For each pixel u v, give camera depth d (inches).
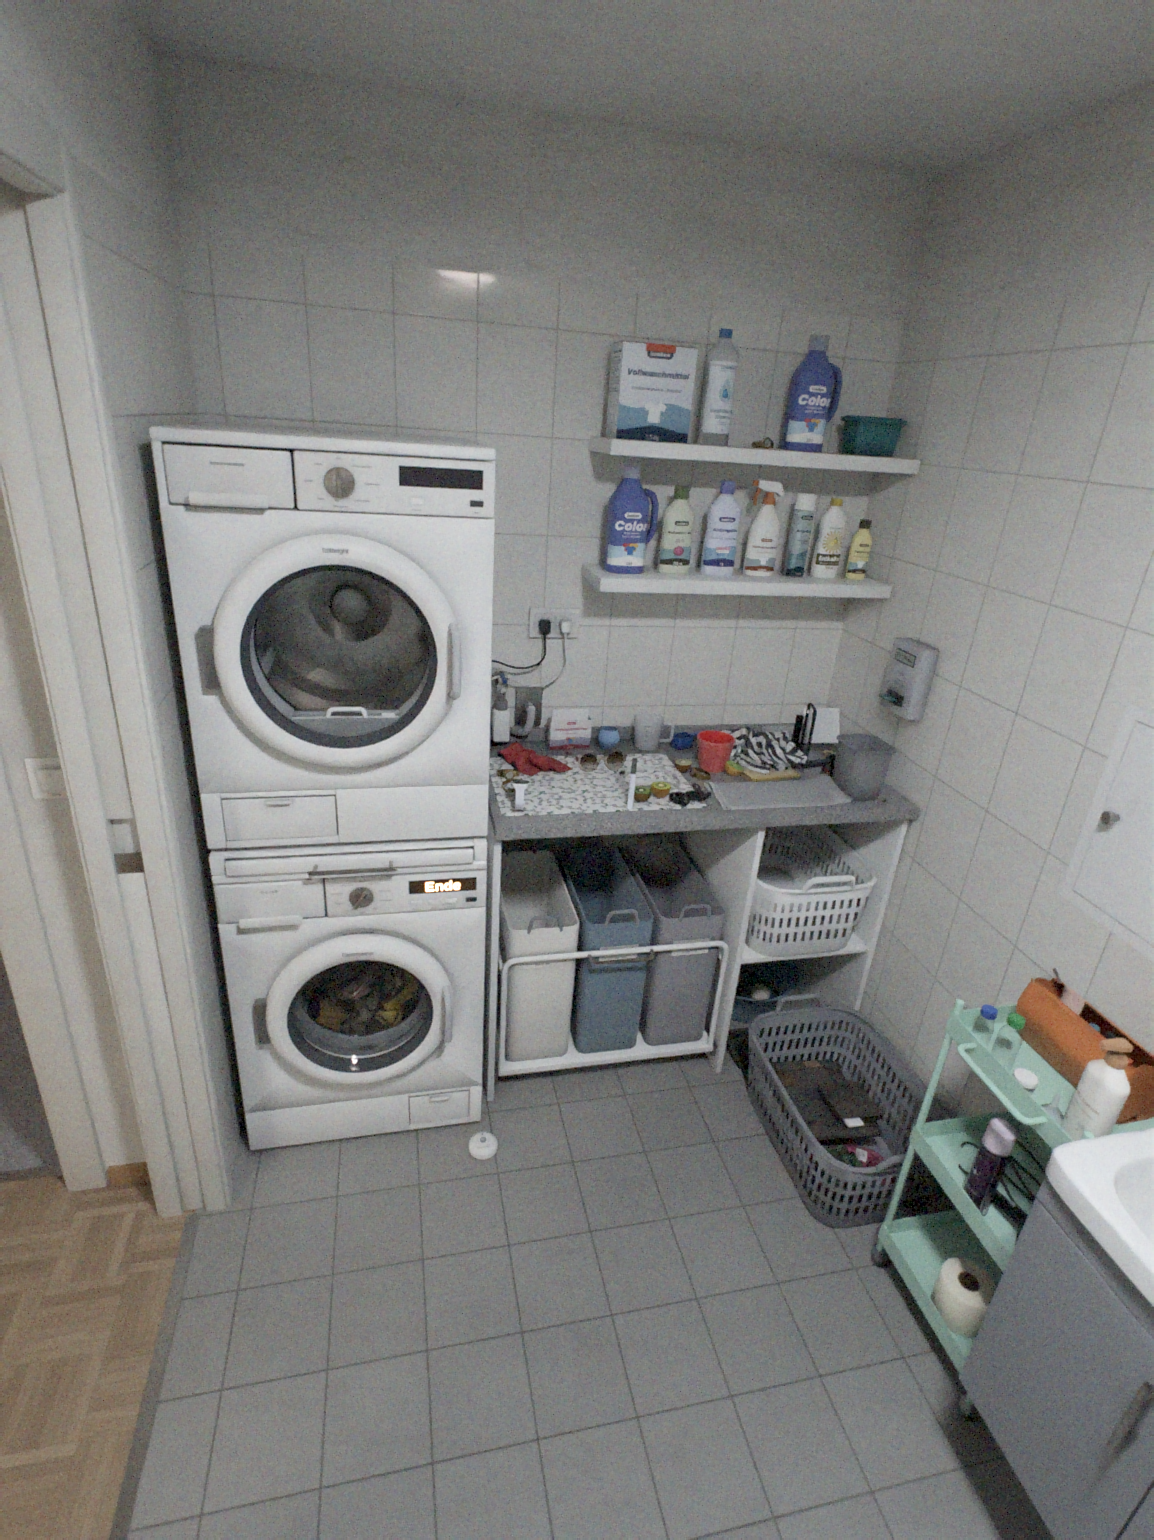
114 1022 70.02
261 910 69.62
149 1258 70.72
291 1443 58.88
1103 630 62.58
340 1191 77.99
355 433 68.21
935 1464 60.40
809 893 85.67
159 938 62.51
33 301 45.14
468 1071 82.64
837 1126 83.68
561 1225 76.26
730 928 90.15
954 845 80.01
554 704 94.43
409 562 59.41
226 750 63.33
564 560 87.67
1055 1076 59.30
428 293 74.59
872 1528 56.58
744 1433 61.43
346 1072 77.16
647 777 86.86
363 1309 67.96
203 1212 75.03
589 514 86.22
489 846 79.84
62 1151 73.88
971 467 76.12
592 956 84.58
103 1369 62.49
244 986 72.56
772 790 84.98
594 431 82.85
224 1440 58.78
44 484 48.86
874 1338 68.60
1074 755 65.59
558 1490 57.38
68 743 54.97
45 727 58.68
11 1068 89.18
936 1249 72.33
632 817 78.03
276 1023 72.75
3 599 54.67
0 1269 68.98
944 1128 68.59
